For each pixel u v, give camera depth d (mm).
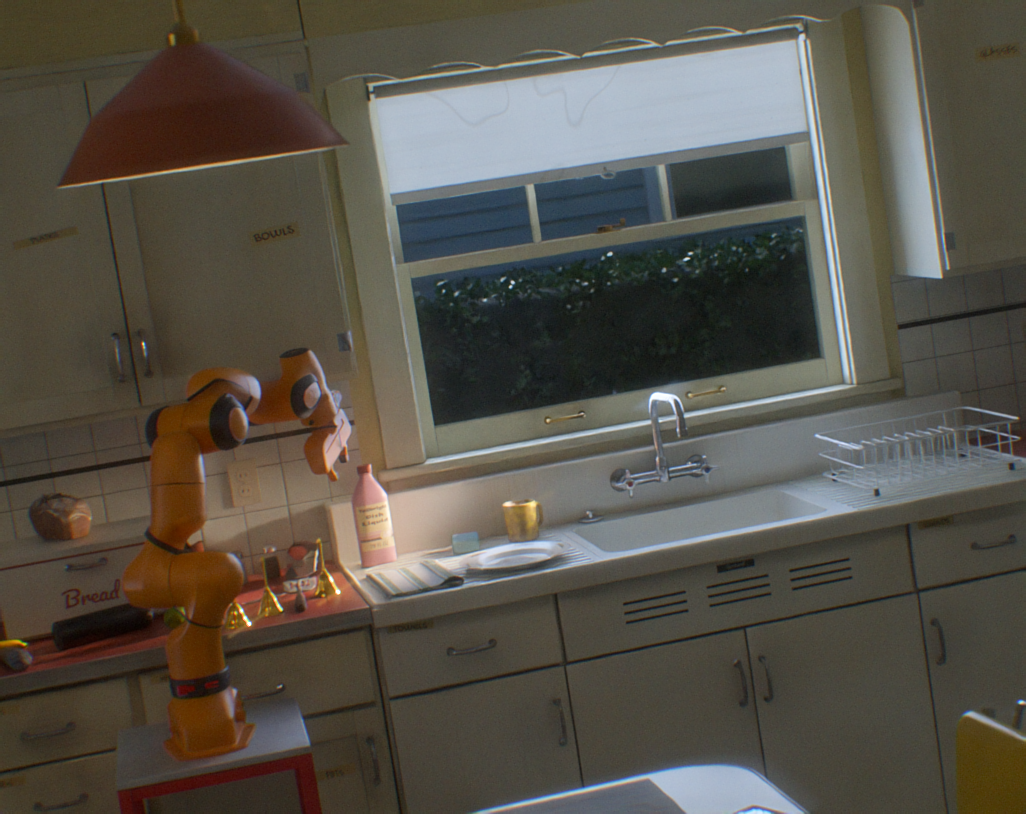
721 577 4855
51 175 4741
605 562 4749
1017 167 5291
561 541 4953
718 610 4859
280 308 4883
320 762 4672
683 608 4839
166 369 4832
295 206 4874
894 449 5323
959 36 5229
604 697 4808
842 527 4877
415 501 5233
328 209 4905
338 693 4662
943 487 5064
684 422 5090
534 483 5301
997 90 5263
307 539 5243
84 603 4808
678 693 4849
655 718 4840
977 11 5236
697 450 5396
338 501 5232
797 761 4930
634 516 5278
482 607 4690
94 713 4540
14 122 4714
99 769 4551
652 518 5288
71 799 4541
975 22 5236
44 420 4768
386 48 4909
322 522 5249
